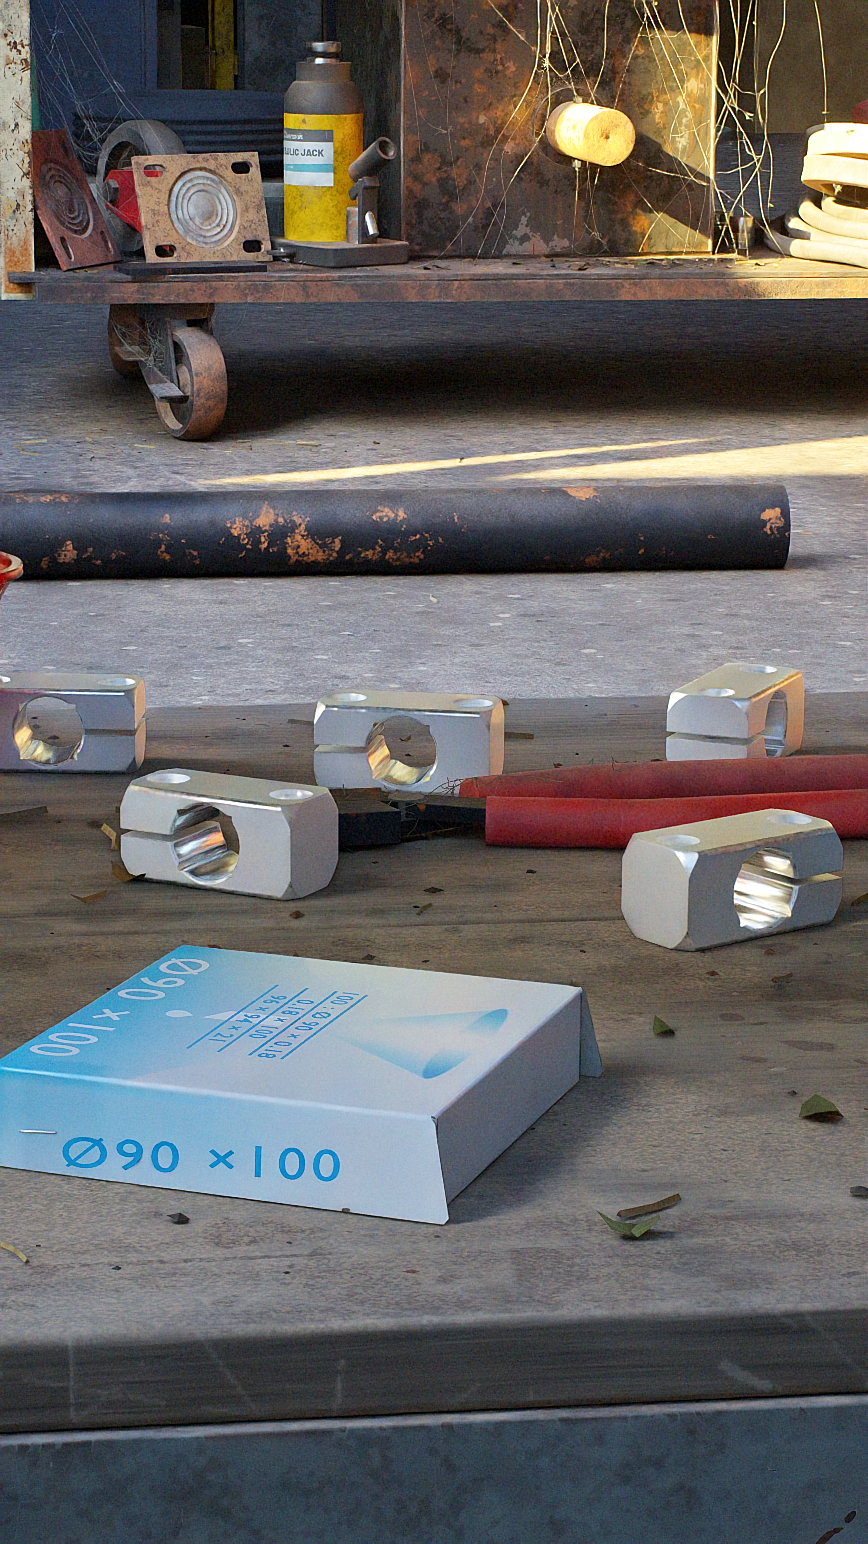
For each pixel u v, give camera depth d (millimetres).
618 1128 776
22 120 3280
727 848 907
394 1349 672
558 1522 682
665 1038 838
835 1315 683
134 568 2644
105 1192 736
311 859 957
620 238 3481
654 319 4357
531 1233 714
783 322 4334
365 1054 755
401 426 3446
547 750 1124
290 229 3411
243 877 954
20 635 2448
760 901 932
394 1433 674
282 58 7480
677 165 3479
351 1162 723
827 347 4089
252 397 3642
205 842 976
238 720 1163
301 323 4290
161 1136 736
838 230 3466
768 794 1011
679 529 2679
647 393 3692
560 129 3391
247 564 2652
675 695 1086
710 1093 800
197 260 3365
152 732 1145
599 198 3467
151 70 6001
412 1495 677
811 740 1140
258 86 7486
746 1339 681
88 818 1037
